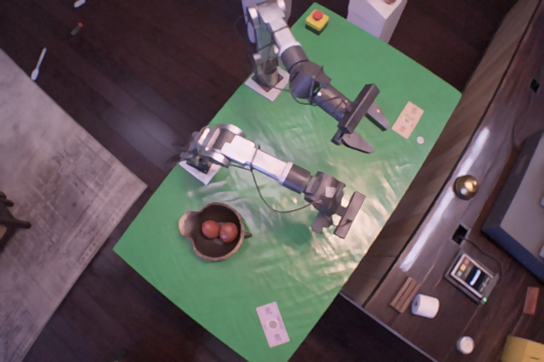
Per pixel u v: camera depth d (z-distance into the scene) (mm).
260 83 1220
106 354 1776
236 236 1105
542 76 1064
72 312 1831
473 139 1021
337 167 1165
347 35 1274
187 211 1075
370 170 1159
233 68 2118
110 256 1897
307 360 1745
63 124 2084
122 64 2163
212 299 1088
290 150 1183
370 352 1740
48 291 1856
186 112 2066
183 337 1791
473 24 2151
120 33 2221
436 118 1191
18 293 1856
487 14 2171
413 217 1247
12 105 2142
